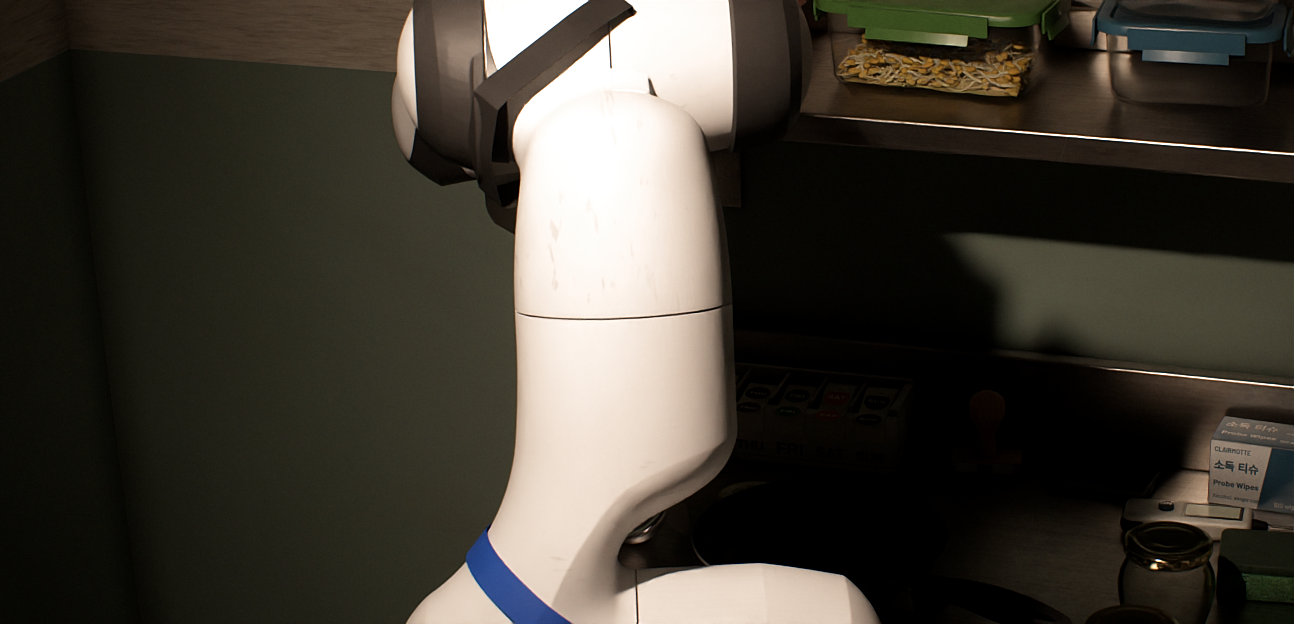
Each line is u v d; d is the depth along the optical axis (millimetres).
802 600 1282
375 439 2485
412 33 1319
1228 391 2165
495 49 1298
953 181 2205
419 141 1691
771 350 2288
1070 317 2214
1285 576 1960
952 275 2235
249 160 2422
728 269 1281
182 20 2393
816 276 2276
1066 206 2180
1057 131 1905
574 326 1240
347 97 2365
